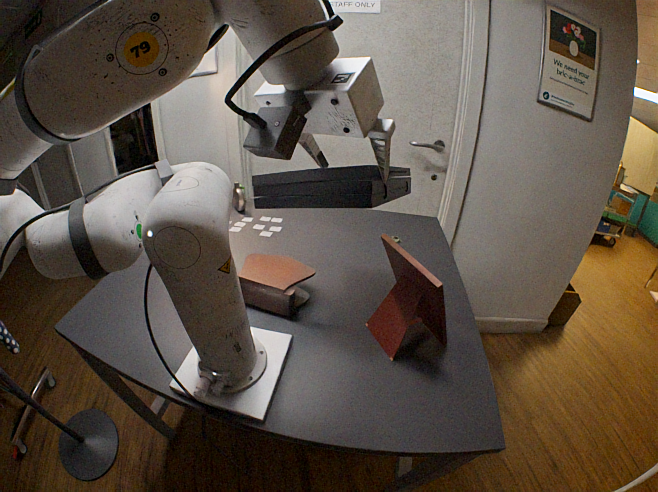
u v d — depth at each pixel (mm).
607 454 520
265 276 534
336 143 1068
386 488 669
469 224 1076
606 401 770
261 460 796
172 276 246
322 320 526
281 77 191
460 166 947
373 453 308
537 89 717
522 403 932
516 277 1158
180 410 933
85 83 95
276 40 159
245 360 363
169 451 755
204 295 270
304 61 178
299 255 725
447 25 726
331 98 204
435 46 784
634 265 1900
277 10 138
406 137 999
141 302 528
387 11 747
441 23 728
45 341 1038
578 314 1391
